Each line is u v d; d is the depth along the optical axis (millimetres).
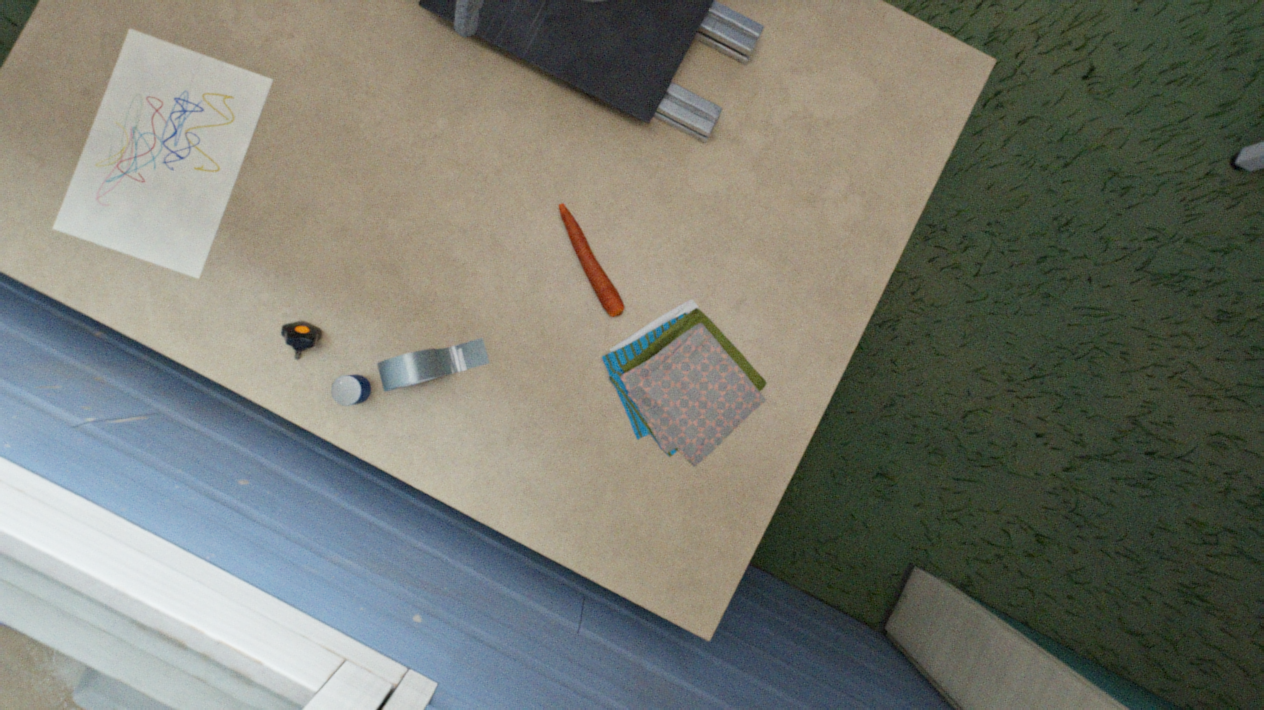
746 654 935
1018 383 1586
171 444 672
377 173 808
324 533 654
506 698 542
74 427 619
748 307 806
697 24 771
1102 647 1565
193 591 471
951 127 817
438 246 805
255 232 803
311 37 813
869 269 809
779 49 819
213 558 524
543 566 868
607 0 771
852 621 1507
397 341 800
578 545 793
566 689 602
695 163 812
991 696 1153
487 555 809
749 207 811
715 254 808
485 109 812
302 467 780
